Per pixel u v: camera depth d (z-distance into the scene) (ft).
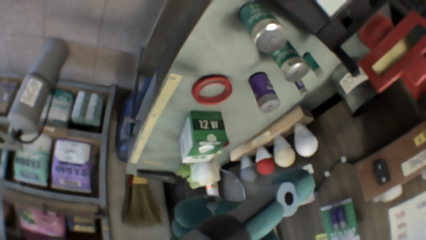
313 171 1.291
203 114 1.065
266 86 0.810
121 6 2.213
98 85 3.634
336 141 1.166
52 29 1.832
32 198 1.379
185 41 0.628
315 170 1.278
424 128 0.419
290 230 1.321
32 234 1.251
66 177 2.232
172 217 3.773
